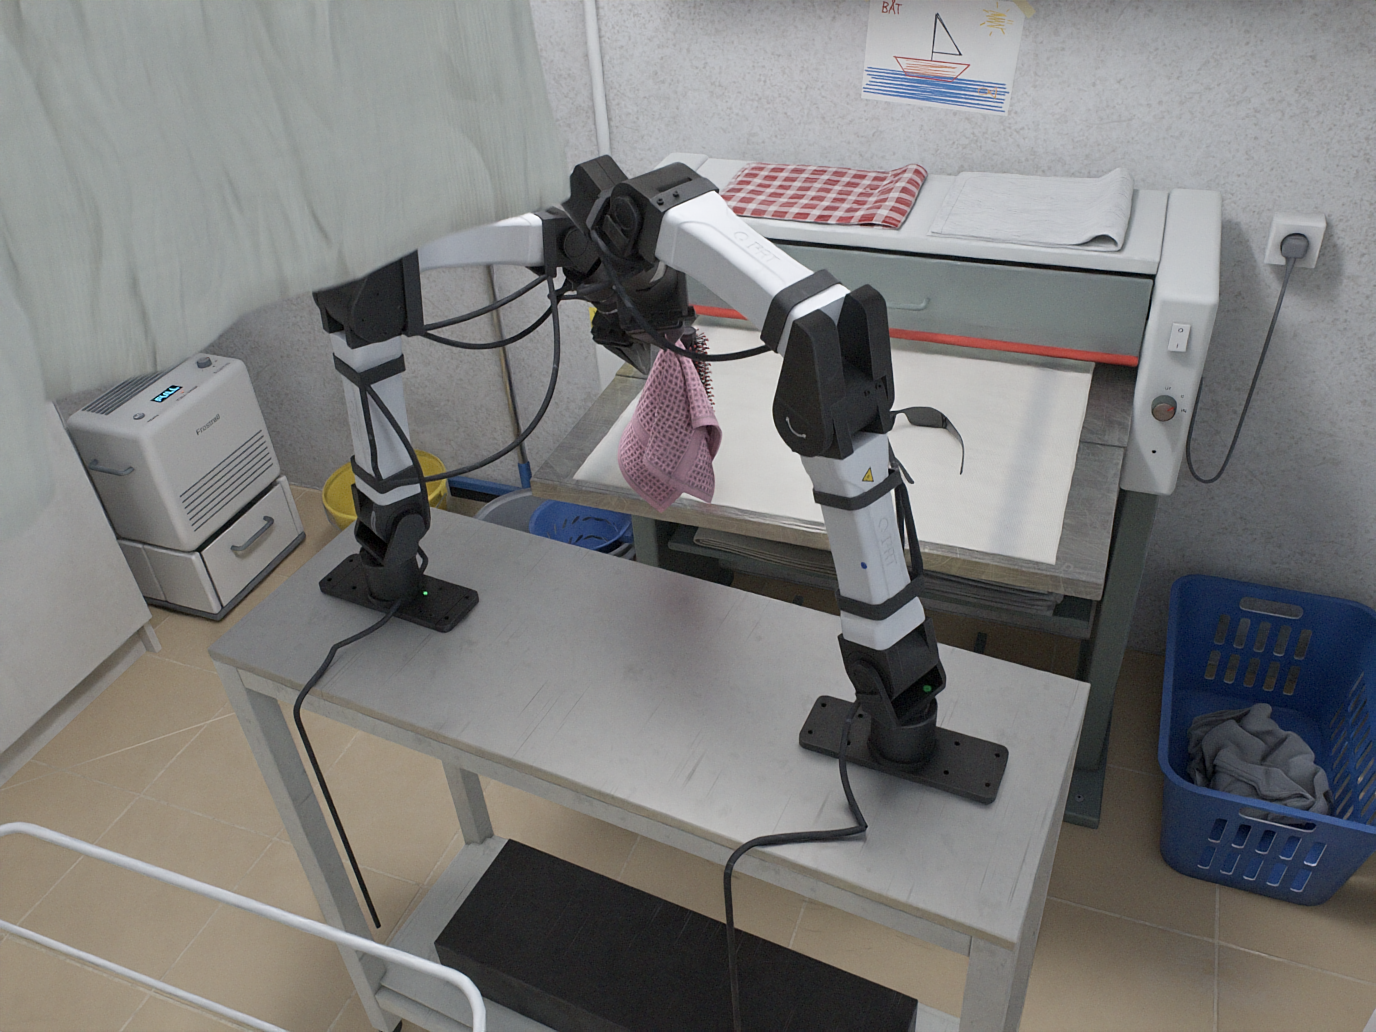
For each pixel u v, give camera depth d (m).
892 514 1.008
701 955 1.634
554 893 1.733
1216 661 2.368
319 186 0.310
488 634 1.311
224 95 0.288
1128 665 2.388
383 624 1.324
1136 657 2.405
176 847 2.158
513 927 1.690
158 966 1.956
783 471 1.581
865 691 1.063
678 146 2.129
